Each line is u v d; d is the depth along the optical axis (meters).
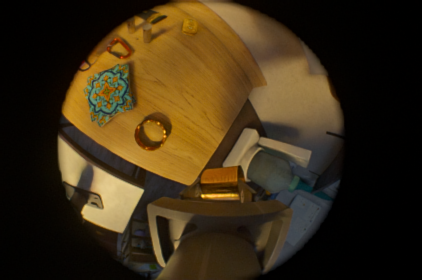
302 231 0.590
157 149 0.195
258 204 0.051
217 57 0.212
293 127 0.332
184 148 0.247
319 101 0.143
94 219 0.163
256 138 0.360
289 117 0.309
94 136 0.133
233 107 0.286
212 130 0.272
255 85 0.291
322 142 0.227
